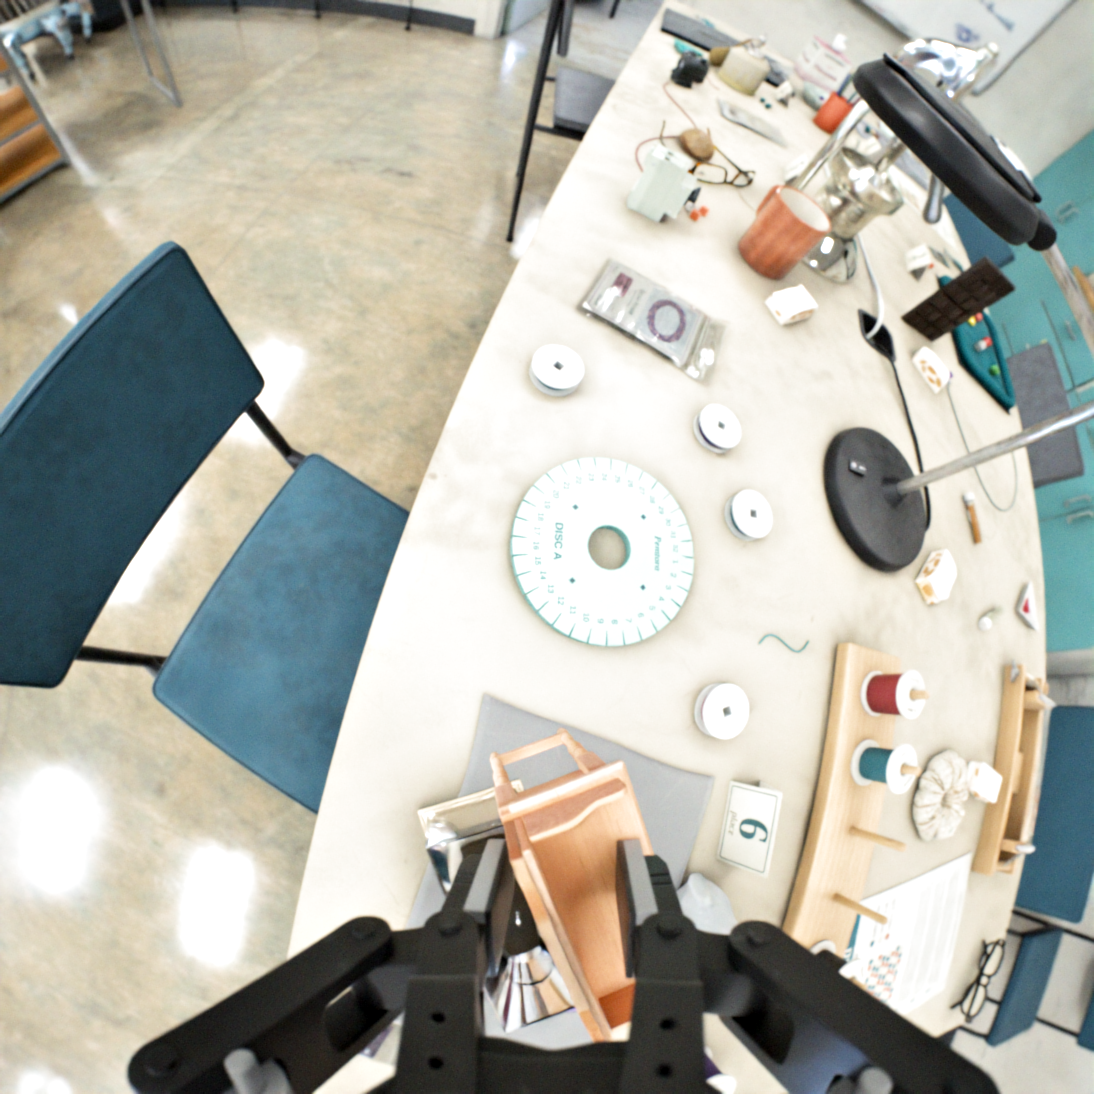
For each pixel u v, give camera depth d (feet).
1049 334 4.185
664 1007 0.177
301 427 3.415
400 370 3.720
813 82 2.756
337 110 4.281
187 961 2.290
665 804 1.069
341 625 1.802
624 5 7.504
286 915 2.620
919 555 1.513
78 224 3.137
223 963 2.373
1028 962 2.462
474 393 1.180
